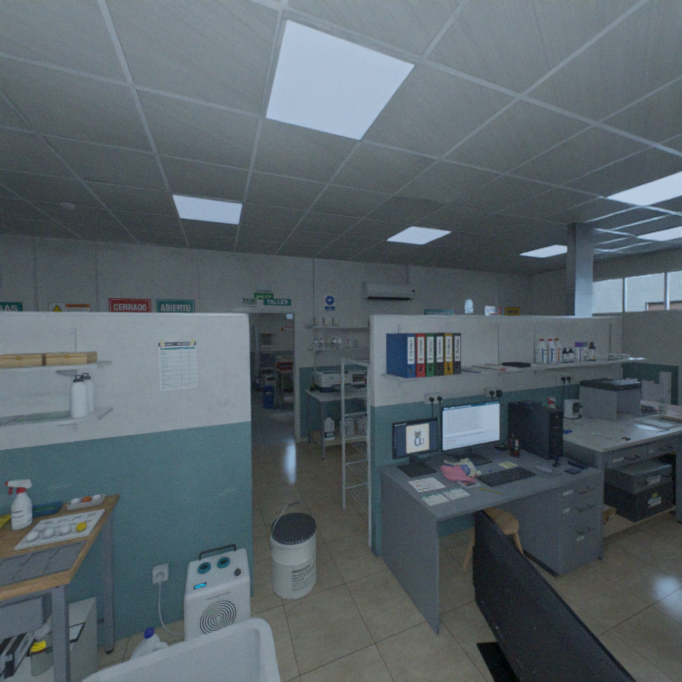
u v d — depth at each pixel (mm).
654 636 1832
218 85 1460
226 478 2037
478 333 2802
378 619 1946
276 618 1960
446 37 1231
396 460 2514
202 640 1012
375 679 1617
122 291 4067
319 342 4901
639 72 1417
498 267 5969
